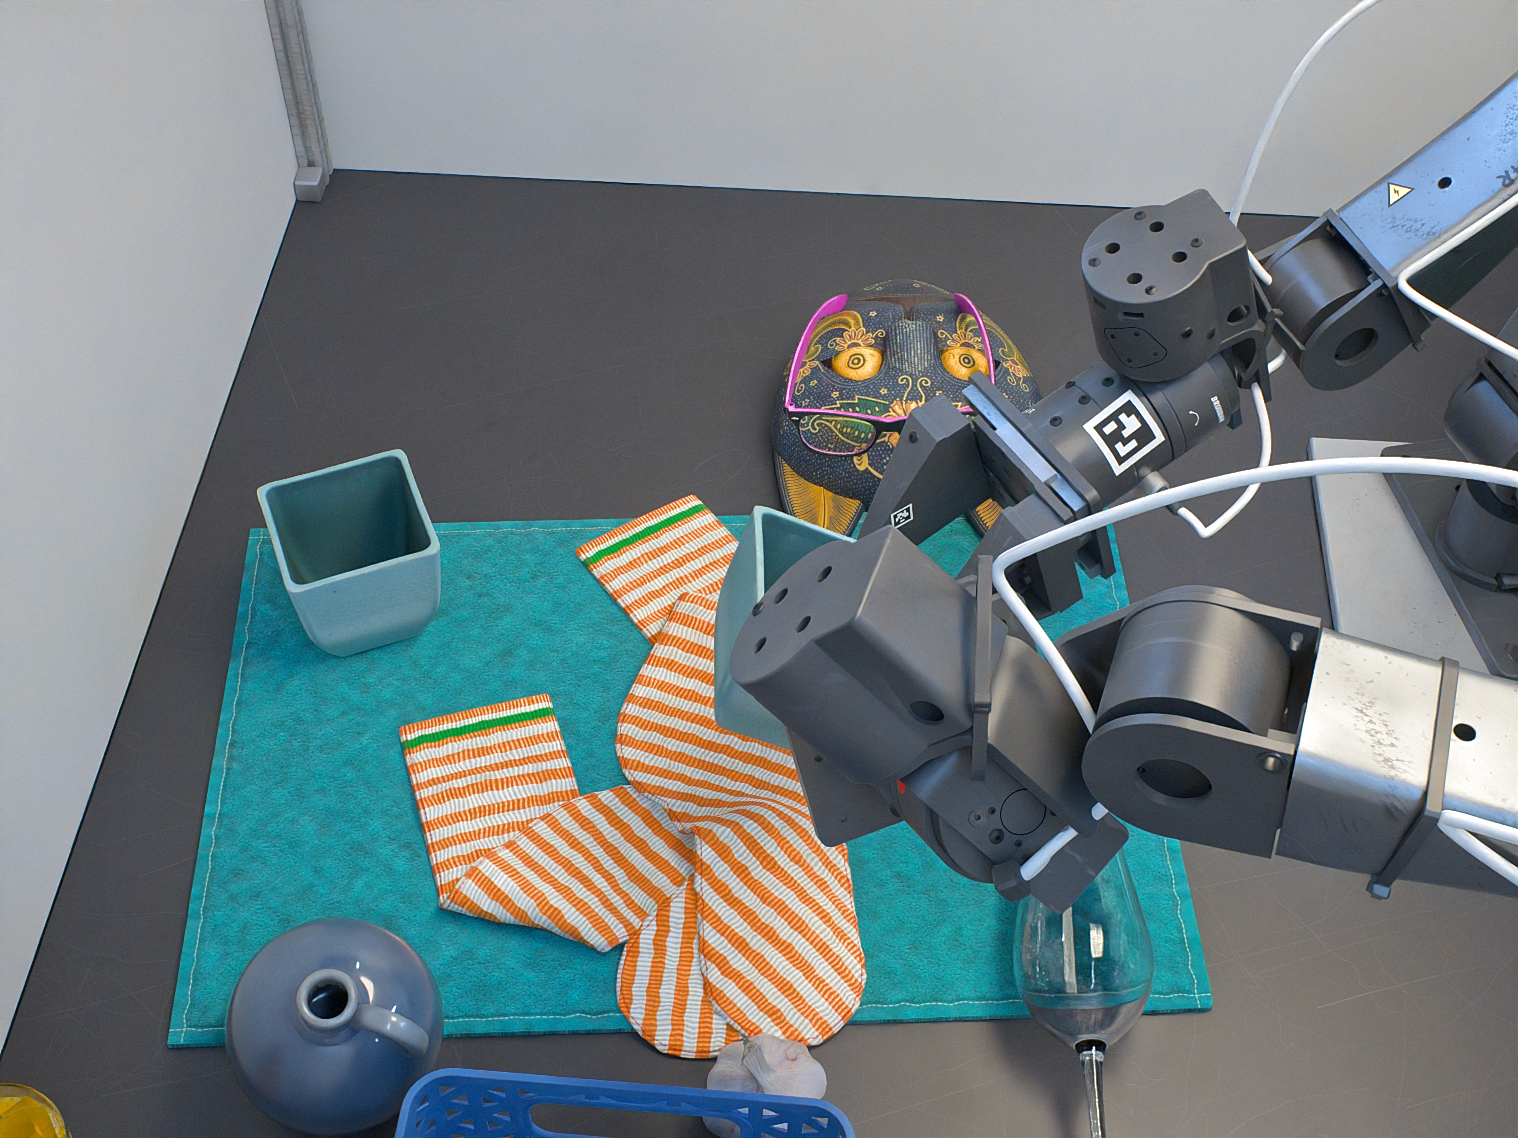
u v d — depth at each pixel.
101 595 1.135
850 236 1.455
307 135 1.461
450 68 1.427
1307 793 0.598
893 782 0.709
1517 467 1.124
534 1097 0.909
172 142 1.208
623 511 1.278
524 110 1.450
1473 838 0.583
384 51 1.420
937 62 1.394
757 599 0.935
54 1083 1.020
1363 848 0.608
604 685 1.182
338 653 1.179
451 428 1.326
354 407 1.338
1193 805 0.626
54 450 1.056
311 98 1.432
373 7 1.393
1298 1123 1.009
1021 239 1.453
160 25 1.176
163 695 1.181
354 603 1.138
